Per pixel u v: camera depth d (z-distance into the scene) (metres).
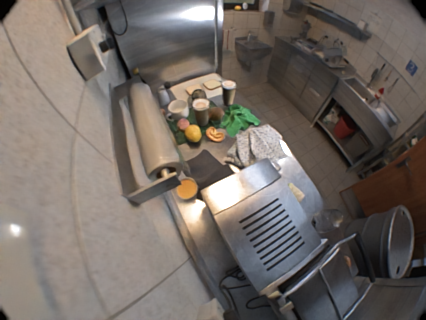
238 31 1.365
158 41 0.643
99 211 0.132
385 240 0.506
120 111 0.370
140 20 0.485
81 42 0.122
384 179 0.822
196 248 0.498
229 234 0.385
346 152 1.516
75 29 0.116
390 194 0.765
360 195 1.158
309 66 1.425
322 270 0.329
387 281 0.212
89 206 0.118
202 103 0.666
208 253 0.525
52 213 0.066
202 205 0.608
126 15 0.421
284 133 1.871
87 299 0.053
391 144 1.094
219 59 0.937
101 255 0.099
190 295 0.231
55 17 0.059
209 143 0.736
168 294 0.165
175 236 0.395
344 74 1.194
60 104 0.108
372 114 0.942
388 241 0.470
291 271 0.329
